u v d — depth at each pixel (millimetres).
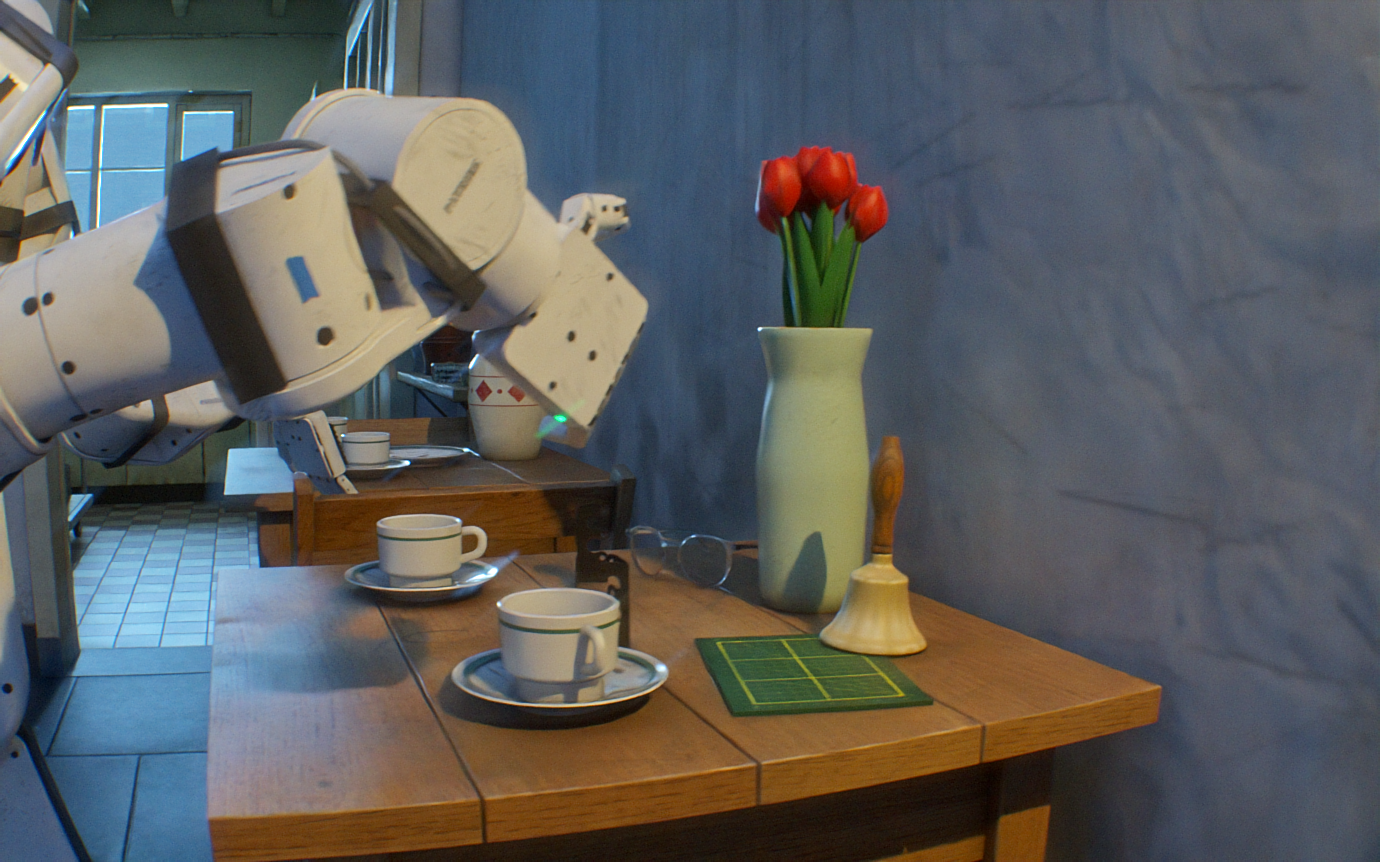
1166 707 795
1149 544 816
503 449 2054
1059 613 915
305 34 6563
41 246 973
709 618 979
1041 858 806
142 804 2164
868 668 822
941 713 730
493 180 506
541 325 584
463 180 492
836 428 977
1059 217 901
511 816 596
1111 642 855
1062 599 912
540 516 1444
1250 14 688
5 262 767
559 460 2079
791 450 980
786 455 982
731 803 645
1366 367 624
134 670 3069
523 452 2066
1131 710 757
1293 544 684
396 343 485
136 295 419
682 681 803
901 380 1136
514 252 530
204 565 4531
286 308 439
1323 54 633
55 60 602
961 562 1047
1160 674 802
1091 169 860
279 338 444
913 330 1113
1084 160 867
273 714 700
